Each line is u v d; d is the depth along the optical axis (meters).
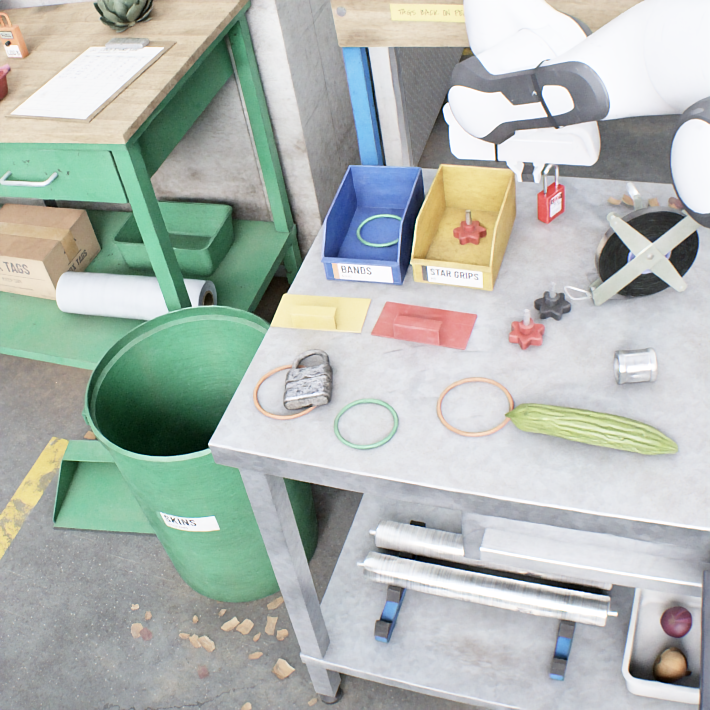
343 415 1.043
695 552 0.854
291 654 1.646
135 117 1.593
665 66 0.656
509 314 1.097
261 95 2.092
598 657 1.279
